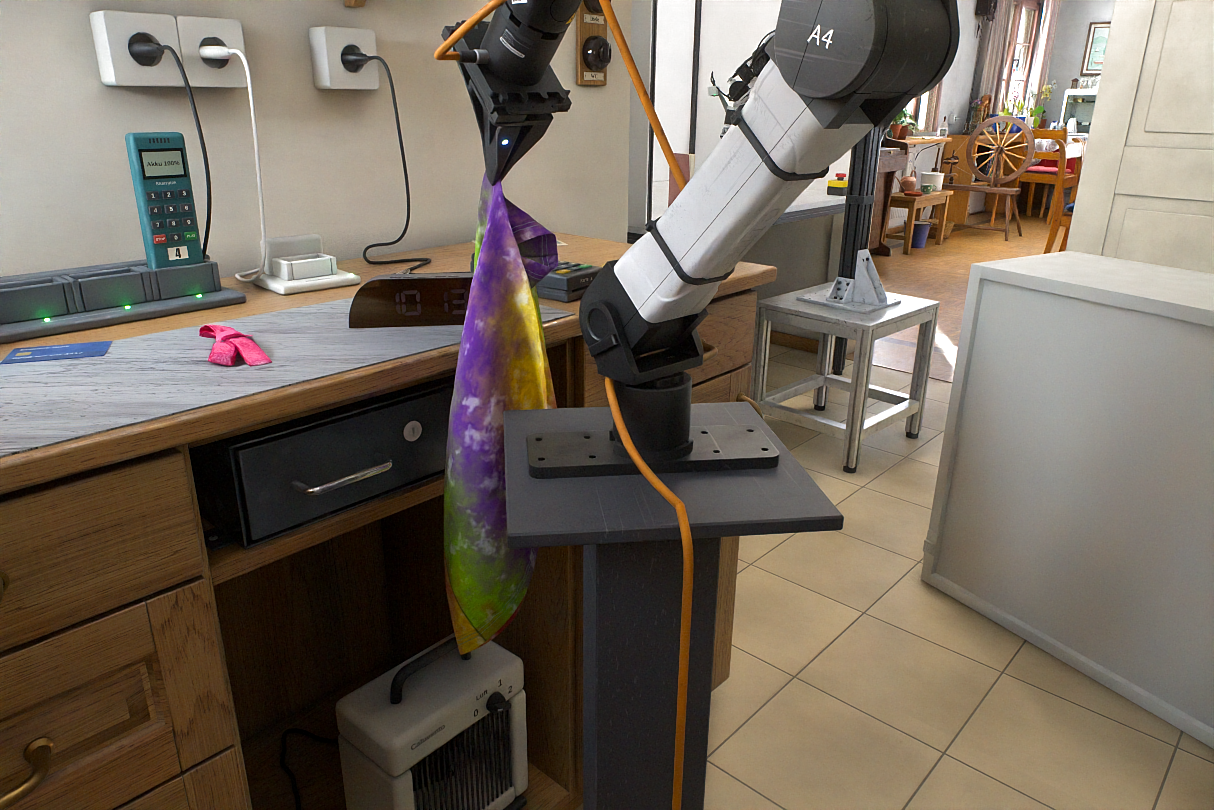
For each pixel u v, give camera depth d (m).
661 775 0.734
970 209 8.352
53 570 0.630
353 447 0.834
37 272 0.935
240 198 1.170
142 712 0.715
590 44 1.551
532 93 0.698
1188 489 1.463
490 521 0.831
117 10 1.008
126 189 1.061
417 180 1.376
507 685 1.154
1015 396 1.721
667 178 3.686
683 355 0.670
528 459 0.648
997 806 1.357
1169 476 1.487
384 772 1.045
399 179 1.351
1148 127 2.638
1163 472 1.494
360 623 1.480
